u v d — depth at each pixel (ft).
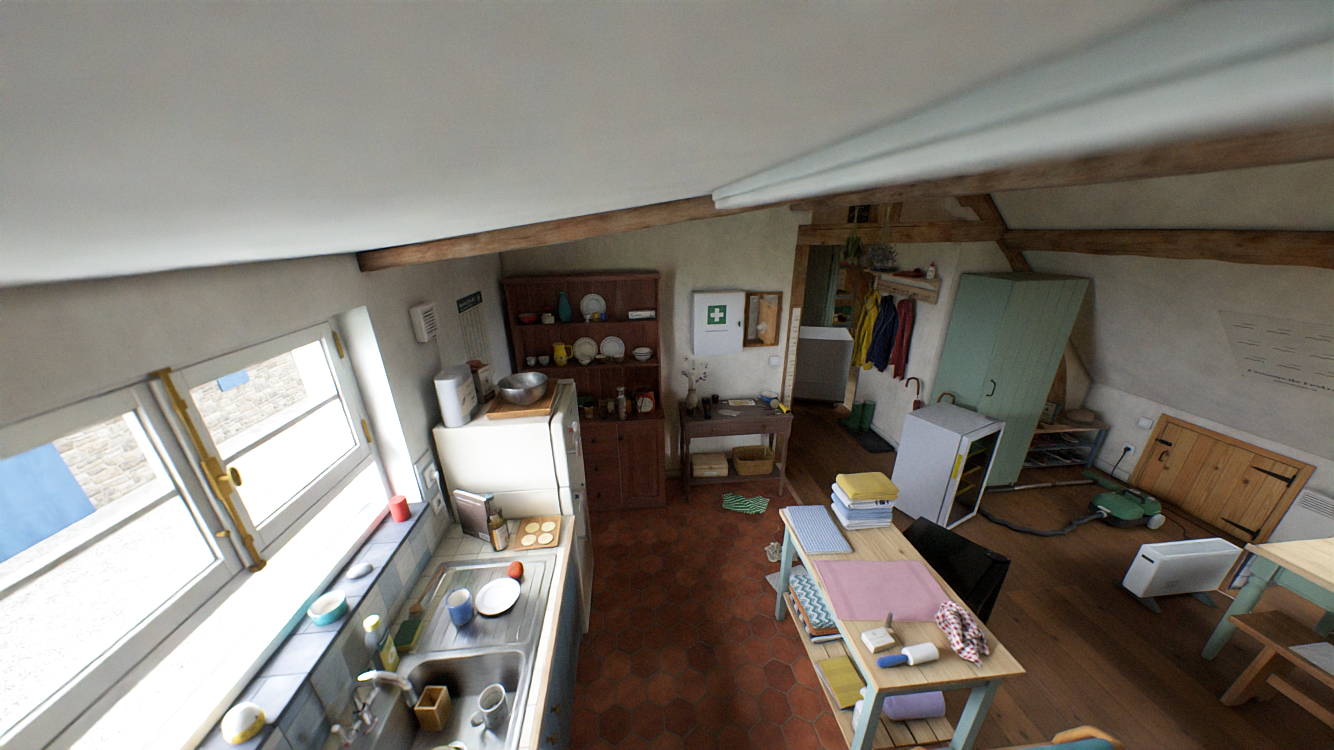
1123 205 7.858
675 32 0.423
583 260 10.021
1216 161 2.808
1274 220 6.219
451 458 6.082
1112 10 0.578
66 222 0.828
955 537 7.692
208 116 0.441
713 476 11.497
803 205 9.222
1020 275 10.364
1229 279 7.349
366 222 1.732
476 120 0.604
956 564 7.086
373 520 5.191
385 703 4.031
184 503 3.068
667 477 12.539
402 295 5.479
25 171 0.513
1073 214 8.857
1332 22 0.503
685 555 9.629
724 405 11.342
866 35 0.519
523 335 10.474
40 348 2.087
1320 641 5.942
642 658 7.360
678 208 4.678
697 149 1.221
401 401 5.330
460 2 0.312
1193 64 0.628
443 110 0.540
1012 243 10.565
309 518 4.180
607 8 0.355
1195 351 9.005
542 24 0.364
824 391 17.580
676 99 0.665
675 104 0.693
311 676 3.559
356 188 0.967
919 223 10.400
